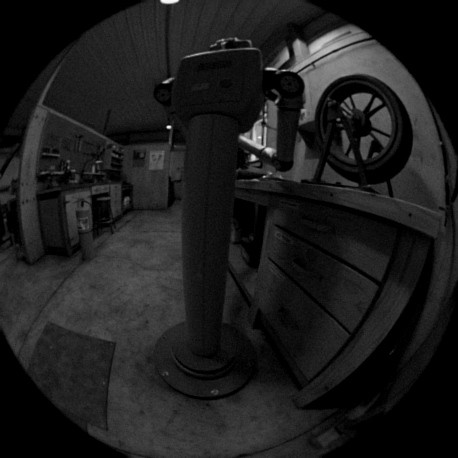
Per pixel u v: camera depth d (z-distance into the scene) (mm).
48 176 1147
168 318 945
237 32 1021
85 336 556
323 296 400
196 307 493
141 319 878
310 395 313
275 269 682
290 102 373
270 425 268
